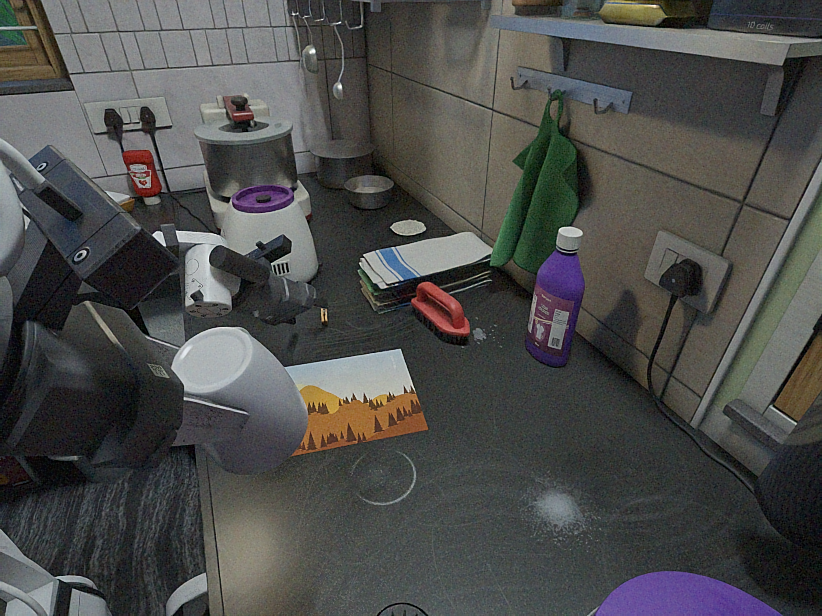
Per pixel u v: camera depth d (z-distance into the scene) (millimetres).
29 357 212
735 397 689
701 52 491
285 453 368
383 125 1670
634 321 820
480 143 1129
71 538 1456
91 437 234
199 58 1460
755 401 658
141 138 1507
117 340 260
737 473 684
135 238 187
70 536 1461
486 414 786
